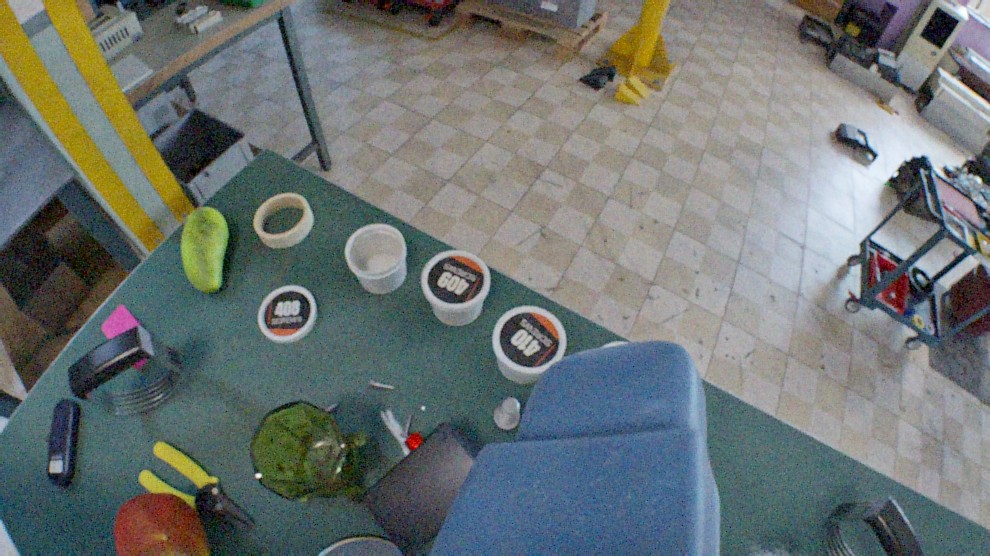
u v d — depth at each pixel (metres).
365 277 0.541
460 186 1.787
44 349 0.927
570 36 2.304
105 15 0.930
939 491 1.133
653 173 1.917
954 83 2.420
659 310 1.526
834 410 1.330
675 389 0.058
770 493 0.462
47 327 0.921
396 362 0.536
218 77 2.201
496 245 1.635
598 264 1.618
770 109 2.358
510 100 2.139
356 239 0.570
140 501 0.330
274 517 0.418
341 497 0.440
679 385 0.059
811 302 1.588
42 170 0.689
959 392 1.368
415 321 0.568
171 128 1.423
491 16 2.404
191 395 0.483
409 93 2.129
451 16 2.649
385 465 0.465
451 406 0.510
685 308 1.537
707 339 1.471
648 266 1.629
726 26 3.003
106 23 0.900
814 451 0.491
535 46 2.474
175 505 0.348
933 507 0.434
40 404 0.435
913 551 0.302
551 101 2.159
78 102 0.448
